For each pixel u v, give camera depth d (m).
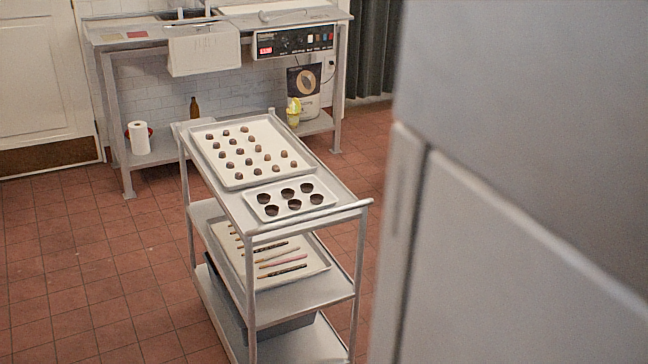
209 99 3.743
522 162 0.324
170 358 2.327
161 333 2.438
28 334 2.416
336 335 2.199
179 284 2.697
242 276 1.975
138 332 2.439
